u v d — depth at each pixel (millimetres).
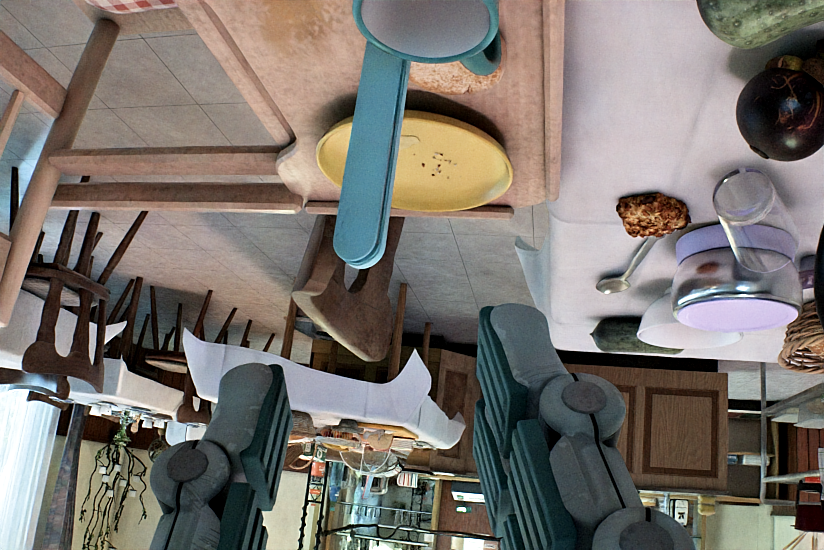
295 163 600
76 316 2731
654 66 432
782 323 675
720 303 635
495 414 131
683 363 4454
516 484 113
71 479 5292
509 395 118
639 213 616
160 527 114
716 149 521
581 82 461
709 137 506
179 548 107
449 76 417
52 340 2330
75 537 5601
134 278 4045
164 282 4054
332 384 2889
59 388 2977
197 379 2922
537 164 554
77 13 1595
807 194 569
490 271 3199
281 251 3249
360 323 1127
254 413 131
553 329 1131
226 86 1884
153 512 6106
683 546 90
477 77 414
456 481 5961
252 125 2092
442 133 507
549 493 99
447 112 493
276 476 135
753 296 613
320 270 776
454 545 4385
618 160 560
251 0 391
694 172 562
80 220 3118
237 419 129
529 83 446
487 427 146
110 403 4031
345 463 4707
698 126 495
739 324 700
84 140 2290
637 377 4423
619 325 989
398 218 1194
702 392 4326
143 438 6335
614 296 915
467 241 2860
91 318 4381
